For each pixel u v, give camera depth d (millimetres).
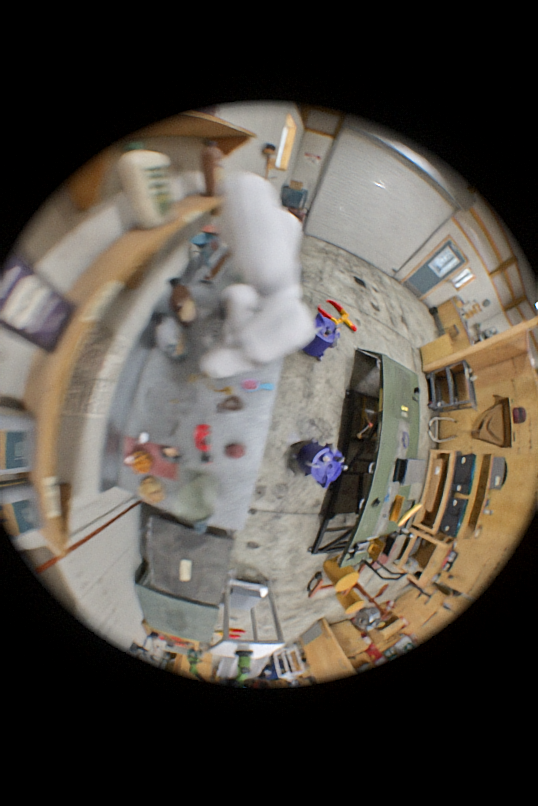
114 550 277
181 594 300
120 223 141
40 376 86
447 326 2363
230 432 539
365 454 1542
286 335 171
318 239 2471
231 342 190
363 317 1994
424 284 2307
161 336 390
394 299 2395
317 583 964
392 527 862
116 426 420
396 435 1043
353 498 1413
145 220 150
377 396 1724
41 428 75
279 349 186
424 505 1410
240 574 1035
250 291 346
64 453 184
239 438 539
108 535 280
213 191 235
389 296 2372
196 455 503
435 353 1745
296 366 1621
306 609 899
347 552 746
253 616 626
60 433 177
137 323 423
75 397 228
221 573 386
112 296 266
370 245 2152
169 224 188
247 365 205
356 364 1762
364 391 1702
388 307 2242
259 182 80
